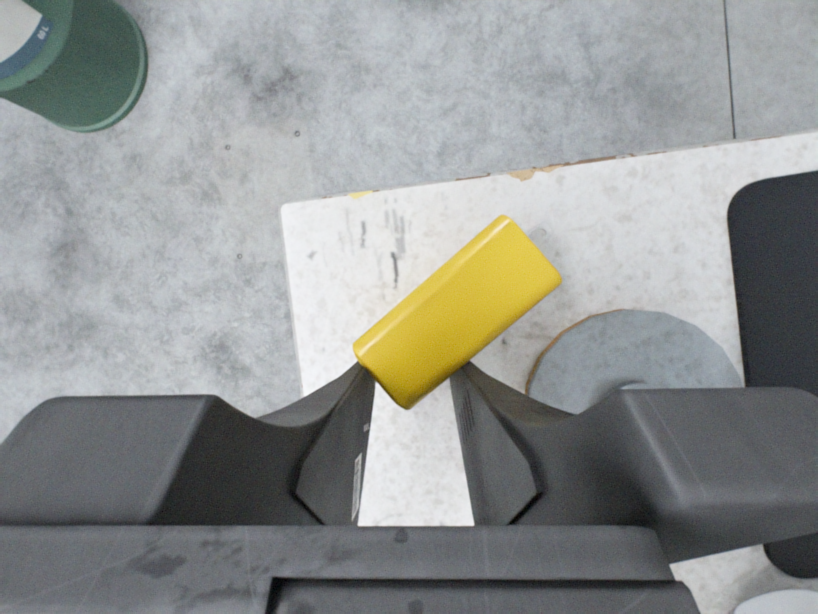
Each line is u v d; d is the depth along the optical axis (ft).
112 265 3.184
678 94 2.769
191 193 3.098
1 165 3.217
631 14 2.767
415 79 2.911
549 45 2.822
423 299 0.373
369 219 0.569
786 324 0.520
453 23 2.868
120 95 2.965
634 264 0.543
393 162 2.956
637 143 2.808
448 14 2.868
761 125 2.736
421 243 0.565
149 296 3.172
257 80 3.008
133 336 3.201
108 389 3.244
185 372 3.181
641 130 2.802
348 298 0.578
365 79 2.941
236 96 3.027
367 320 0.577
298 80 2.982
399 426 0.582
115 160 3.134
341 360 0.584
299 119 2.997
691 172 0.530
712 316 0.538
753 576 0.552
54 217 3.203
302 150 3.008
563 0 2.798
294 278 0.583
